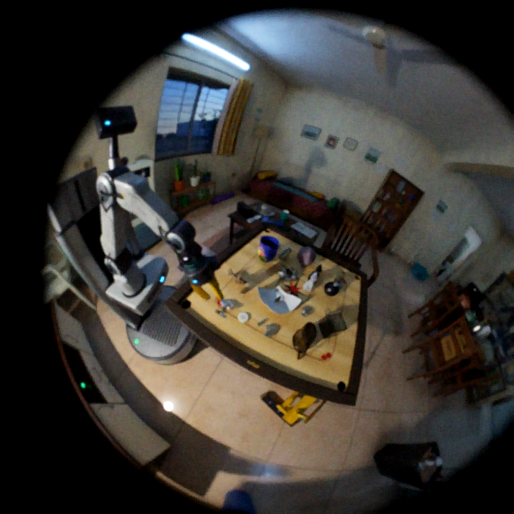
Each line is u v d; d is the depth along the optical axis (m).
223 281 0.606
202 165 1.637
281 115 2.159
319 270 0.731
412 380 1.145
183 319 0.408
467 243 4.731
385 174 2.388
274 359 0.463
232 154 1.946
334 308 0.723
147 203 0.189
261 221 1.506
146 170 0.692
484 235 1.917
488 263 1.975
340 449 0.553
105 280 0.279
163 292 0.774
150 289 0.429
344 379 0.476
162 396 0.457
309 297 0.719
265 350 0.475
